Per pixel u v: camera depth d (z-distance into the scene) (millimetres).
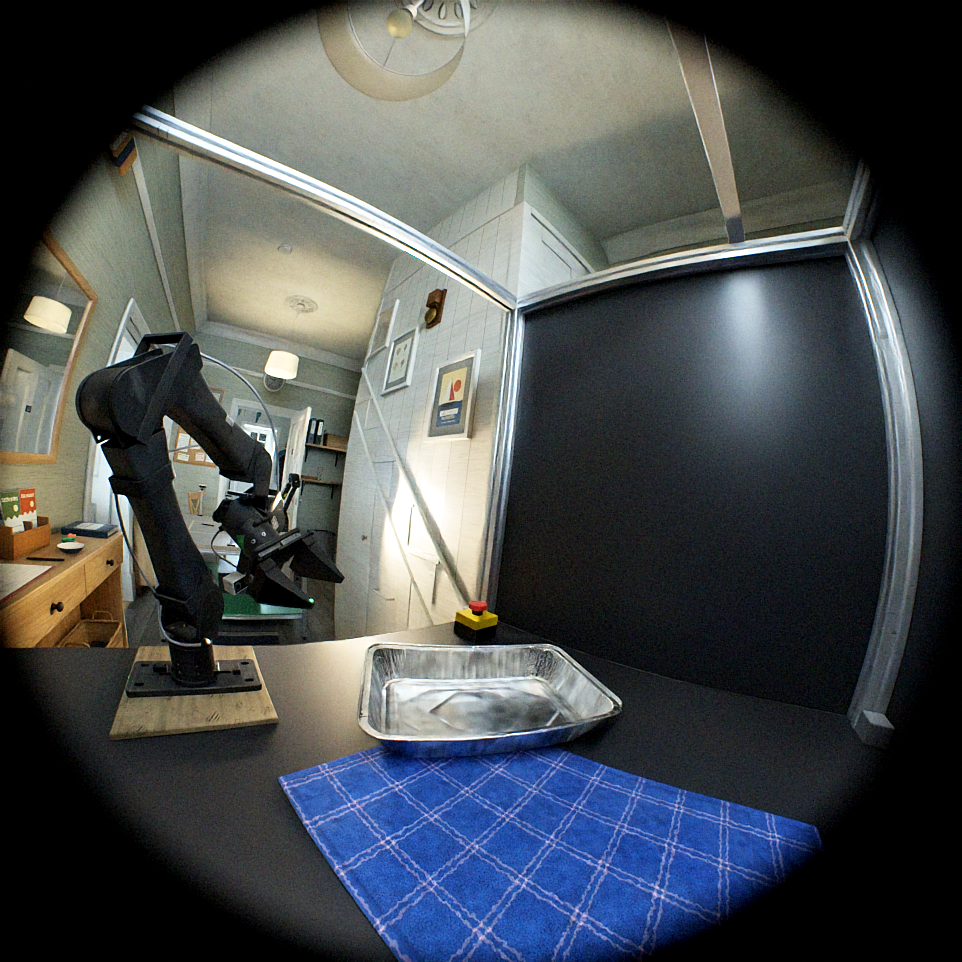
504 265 1181
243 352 3290
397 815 186
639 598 557
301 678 387
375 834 159
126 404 162
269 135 849
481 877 129
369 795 204
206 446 322
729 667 401
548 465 749
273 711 282
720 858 114
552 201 1305
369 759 256
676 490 535
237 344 3213
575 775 255
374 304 2838
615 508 621
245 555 412
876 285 225
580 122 845
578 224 1492
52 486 626
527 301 794
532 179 1186
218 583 2091
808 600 326
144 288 1069
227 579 392
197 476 3012
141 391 176
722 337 474
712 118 198
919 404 192
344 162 1135
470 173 1270
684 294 527
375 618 1541
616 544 609
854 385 289
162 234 991
